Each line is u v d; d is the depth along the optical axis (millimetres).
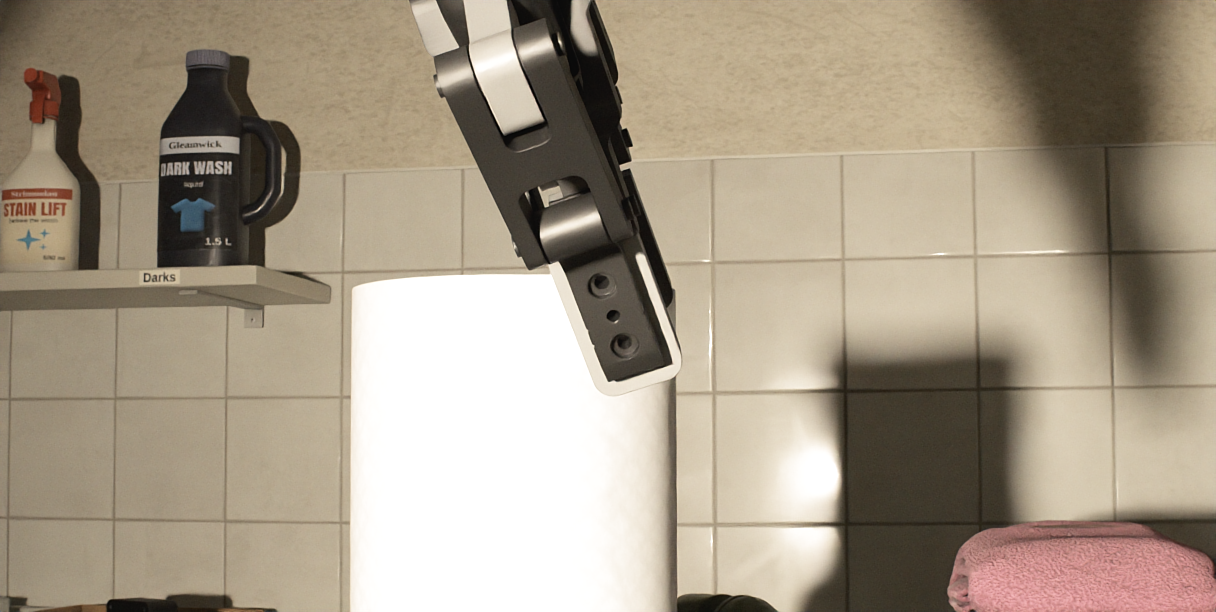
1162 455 2058
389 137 2284
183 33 2354
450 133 2269
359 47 2303
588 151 385
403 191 2267
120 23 2374
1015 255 2114
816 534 2129
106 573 2302
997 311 2110
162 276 2056
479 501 643
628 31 2235
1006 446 2095
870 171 2154
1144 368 2071
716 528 2154
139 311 2324
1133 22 2114
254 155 2319
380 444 665
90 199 2353
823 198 2163
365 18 2305
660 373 442
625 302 427
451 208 2253
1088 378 2083
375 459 667
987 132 2138
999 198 2121
